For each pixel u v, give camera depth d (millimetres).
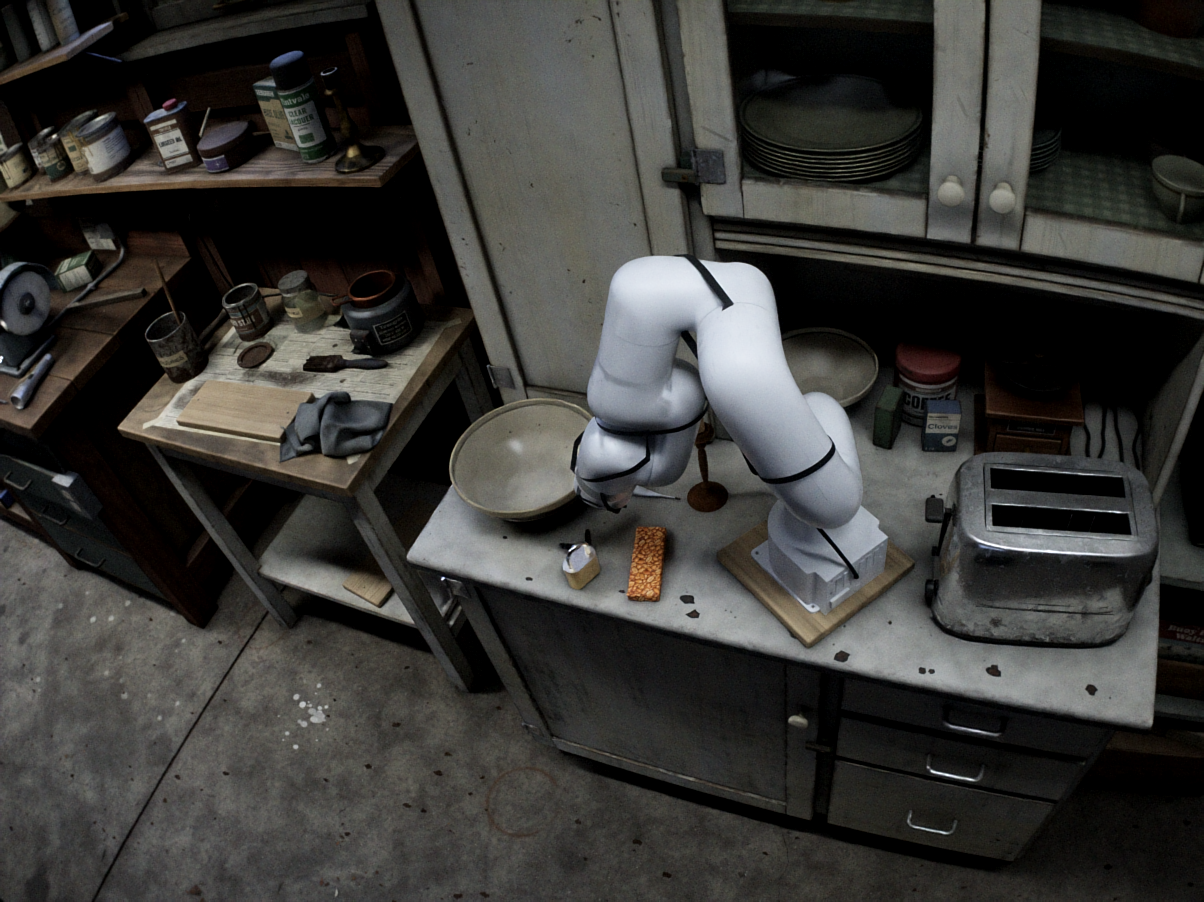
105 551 2214
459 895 1725
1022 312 1319
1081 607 954
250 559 2102
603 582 1213
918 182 1017
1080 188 970
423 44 1007
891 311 1422
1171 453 1041
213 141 1504
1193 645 1334
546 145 1064
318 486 1520
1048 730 1085
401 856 1802
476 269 1262
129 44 1581
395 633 2234
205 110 1723
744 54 1092
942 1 748
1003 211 858
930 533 1182
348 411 1595
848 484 873
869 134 1026
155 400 1765
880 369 1421
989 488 982
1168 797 1583
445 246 1786
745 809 1780
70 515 2128
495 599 1396
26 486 1979
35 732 2126
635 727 1580
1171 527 1207
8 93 1816
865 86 1109
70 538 2310
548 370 1379
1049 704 976
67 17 1426
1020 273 957
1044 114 1017
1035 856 1578
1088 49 757
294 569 2120
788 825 1739
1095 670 992
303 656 2220
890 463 1280
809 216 995
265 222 2002
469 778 1921
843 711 1255
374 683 2134
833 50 1131
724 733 1459
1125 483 951
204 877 1792
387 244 1904
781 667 1221
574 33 933
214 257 2026
